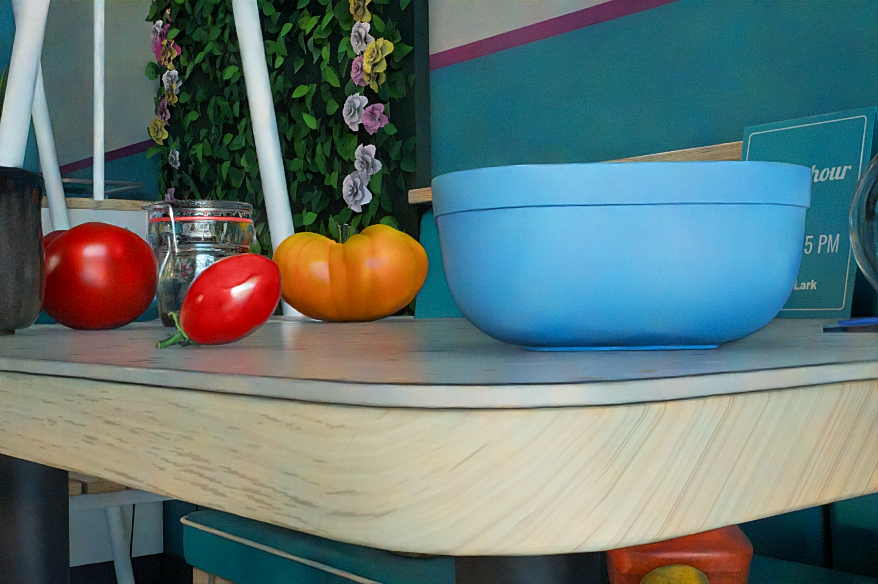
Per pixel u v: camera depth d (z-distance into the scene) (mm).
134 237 667
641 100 1735
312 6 2423
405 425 187
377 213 2234
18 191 555
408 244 798
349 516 194
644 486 190
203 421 231
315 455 200
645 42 1728
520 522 183
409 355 286
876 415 236
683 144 1671
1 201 547
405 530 187
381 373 214
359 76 2202
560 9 1874
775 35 1543
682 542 1110
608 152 1790
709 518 200
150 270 673
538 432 183
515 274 276
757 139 772
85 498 1945
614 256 272
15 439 312
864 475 233
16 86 1706
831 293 697
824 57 1484
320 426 199
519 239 274
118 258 653
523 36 1947
